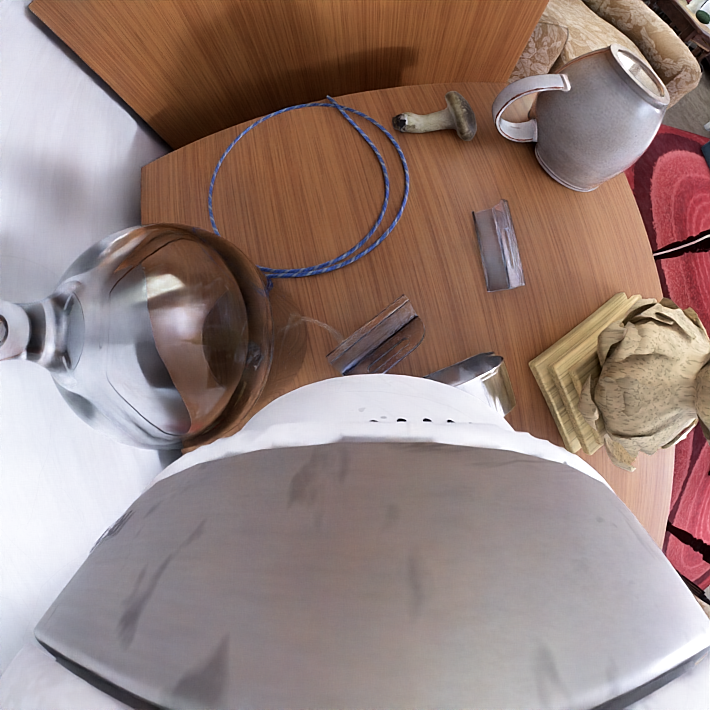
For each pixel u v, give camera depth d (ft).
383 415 0.175
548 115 0.510
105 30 0.357
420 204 0.671
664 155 2.722
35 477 0.339
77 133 0.499
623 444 0.443
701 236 1.659
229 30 0.549
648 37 1.335
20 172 0.340
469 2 0.548
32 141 0.353
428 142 0.666
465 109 0.560
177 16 0.431
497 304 0.671
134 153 0.782
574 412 0.575
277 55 0.706
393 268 0.675
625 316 0.499
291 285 0.681
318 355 0.683
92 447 0.506
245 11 0.499
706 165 2.680
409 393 0.206
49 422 0.408
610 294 0.662
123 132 0.708
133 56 0.493
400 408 0.185
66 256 0.507
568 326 0.667
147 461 0.676
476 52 0.787
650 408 0.386
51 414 0.418
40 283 0.428
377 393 0.204
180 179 0.683
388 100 0.666
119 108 0.666
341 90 0.951
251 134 0.676
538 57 1.554
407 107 0.665
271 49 0.674
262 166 0.677
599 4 1.556
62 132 0.443
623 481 0.670
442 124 0.613
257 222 0.680
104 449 0.541
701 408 0.278
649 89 0.310
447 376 0.675
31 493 0.318
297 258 0.680
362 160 0.671
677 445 2.814
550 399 0.640
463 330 0.674
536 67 1.683
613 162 0.483
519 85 0.480
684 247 1.924
